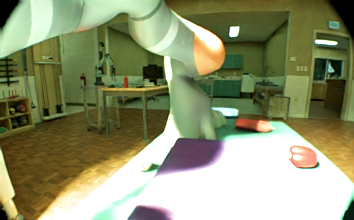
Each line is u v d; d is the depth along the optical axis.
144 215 0.253
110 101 5.465
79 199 1.211
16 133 2.690
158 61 9.141
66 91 5.842
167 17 0.420
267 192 0.301
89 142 2.381
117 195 0.384
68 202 1.168
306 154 0.460
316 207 0.249
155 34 0.428
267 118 3.868
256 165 0.403
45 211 1.051
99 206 0.346
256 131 0.868
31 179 1.410
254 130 0.859
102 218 0.312
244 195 0.296
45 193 1.242
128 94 2.378
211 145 0.531
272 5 3.585
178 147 0.515
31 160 1.771
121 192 0.395
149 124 3.353
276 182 0.330
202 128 0.655
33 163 1.707
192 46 0.520
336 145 2.168
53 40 3.519
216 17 4.722
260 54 7.681
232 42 7.913
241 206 0.269
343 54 7.087
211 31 6.224
